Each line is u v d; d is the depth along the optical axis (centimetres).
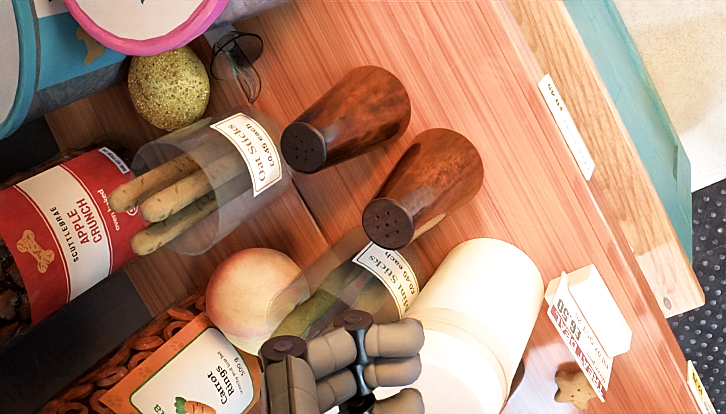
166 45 33.1
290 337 17.0
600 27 96.8
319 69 45.4
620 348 43.3
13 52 36.6
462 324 35.6
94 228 42.6
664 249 77.6
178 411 40.7
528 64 42.5
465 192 42.1
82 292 42.1
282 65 46.0
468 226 46.0
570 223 44.2
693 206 135.6
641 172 75.8
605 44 94.7
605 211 44.5
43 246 37.9
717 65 127.3
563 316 40.6
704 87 129.0
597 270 44.7
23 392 47.3
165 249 53.8
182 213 40.2
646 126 97.4
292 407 14.0
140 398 39.0
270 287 44.5
